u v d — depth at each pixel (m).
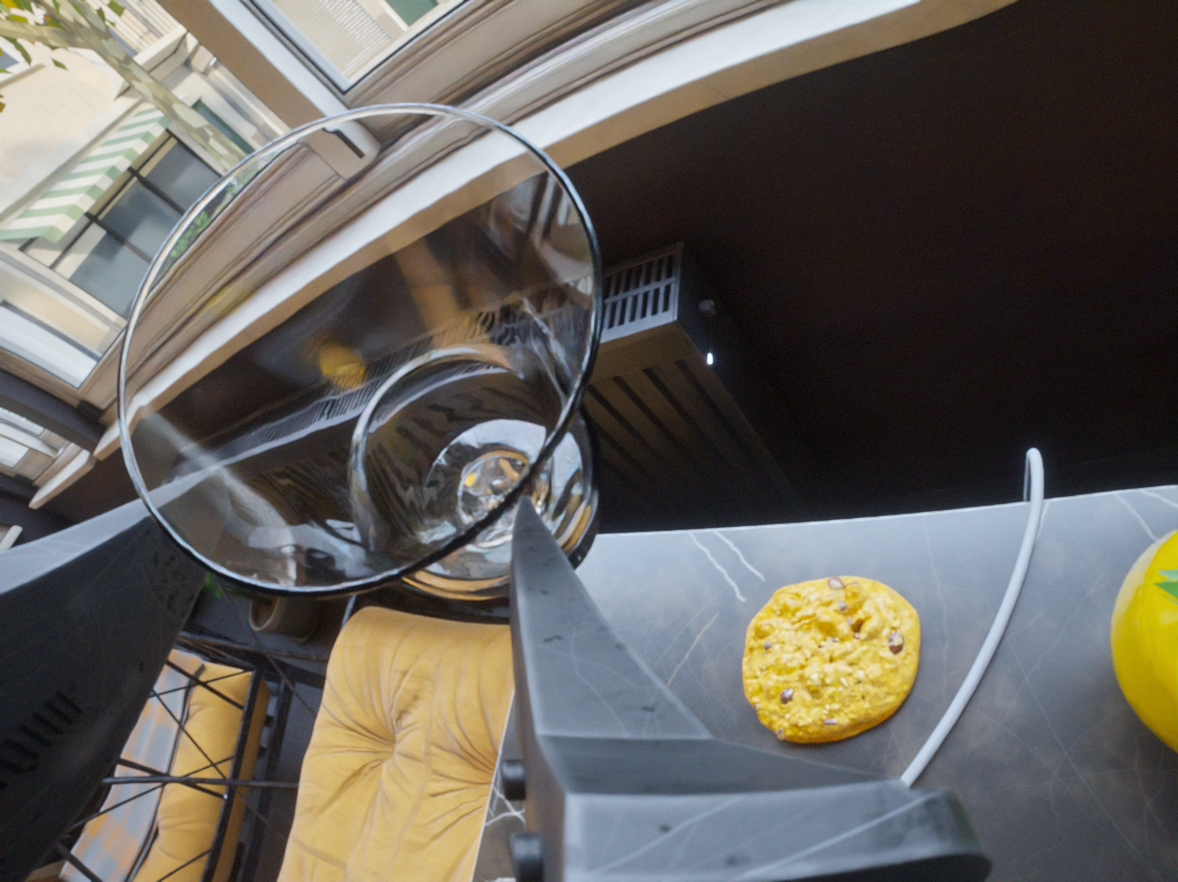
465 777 0.716
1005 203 0.477
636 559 0.388
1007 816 0.204
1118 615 0.177
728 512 0.814
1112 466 0.795
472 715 0.724
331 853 0.710
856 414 0.808
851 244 0.567
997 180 0.459
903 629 0.266
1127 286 0.516
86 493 1.761
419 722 0.763
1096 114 0.383
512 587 0.087
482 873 0.324
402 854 0.656
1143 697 0.160
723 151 0.503
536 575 0.080
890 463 0.901
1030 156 0.428
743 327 0.698
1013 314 0.594
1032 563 0.253
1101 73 0.360
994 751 0.221
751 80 0.406
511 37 0.522
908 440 0.841
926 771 0.235
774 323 0.684
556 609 0.073
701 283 0.580
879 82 0.411
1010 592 0.248
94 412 1.263
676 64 0.442
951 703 0.245
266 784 0.845
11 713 0.058
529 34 0.518
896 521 0.307
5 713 0.058
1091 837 0.186
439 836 0.662
